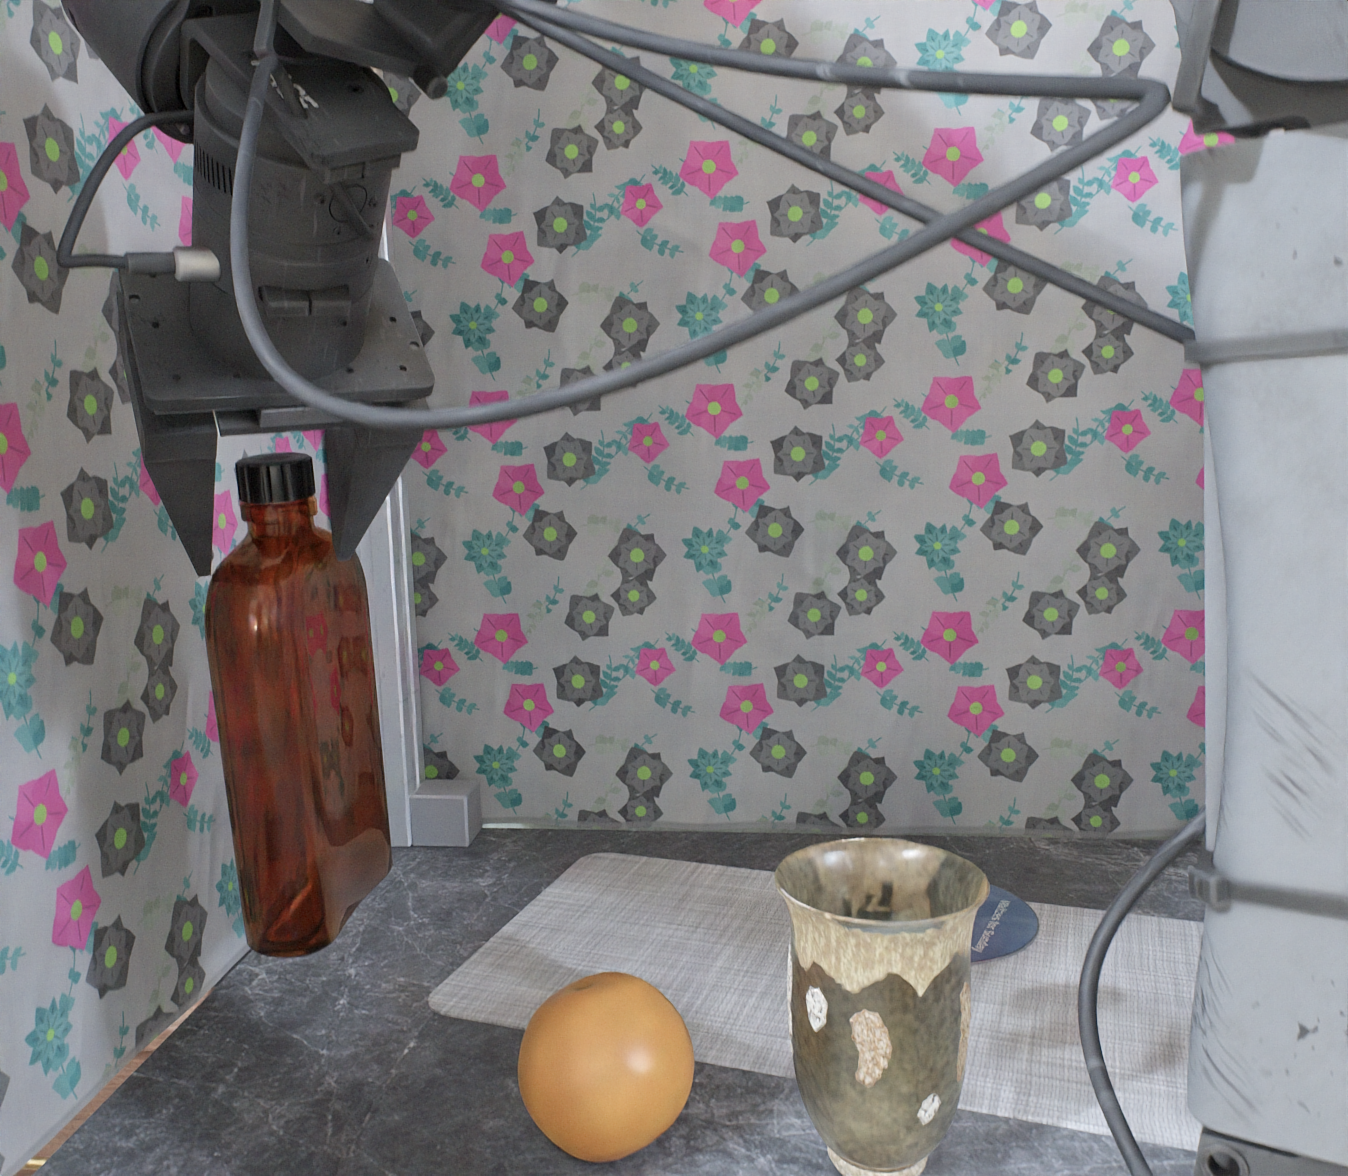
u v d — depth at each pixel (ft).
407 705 2.662
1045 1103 1.652
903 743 2.640
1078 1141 1.574
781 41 2.463
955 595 2.583
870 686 2.621
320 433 2.562
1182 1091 1.670
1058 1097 1.665
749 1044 1.823
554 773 2.765
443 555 2.714
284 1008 1.982
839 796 2.668
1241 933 0.762
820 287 0.686
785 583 2.633
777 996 1.964
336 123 1.178
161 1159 1.595
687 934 2.197
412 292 2.628
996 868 2.461
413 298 2.629
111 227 1.801
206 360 1.388
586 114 2.527
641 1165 1.553
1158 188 2.403
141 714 1.869
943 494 2.554
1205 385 0.743
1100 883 2.373
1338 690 0.711
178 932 1.962
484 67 2.549
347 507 1.630
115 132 1.813
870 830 2.667
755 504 2.618
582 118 2.529
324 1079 1.771
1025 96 0.719
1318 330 0.688
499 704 2.764
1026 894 2.333
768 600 2.647
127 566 1.836
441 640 2.744
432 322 2.636
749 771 2.710
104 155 1.253
